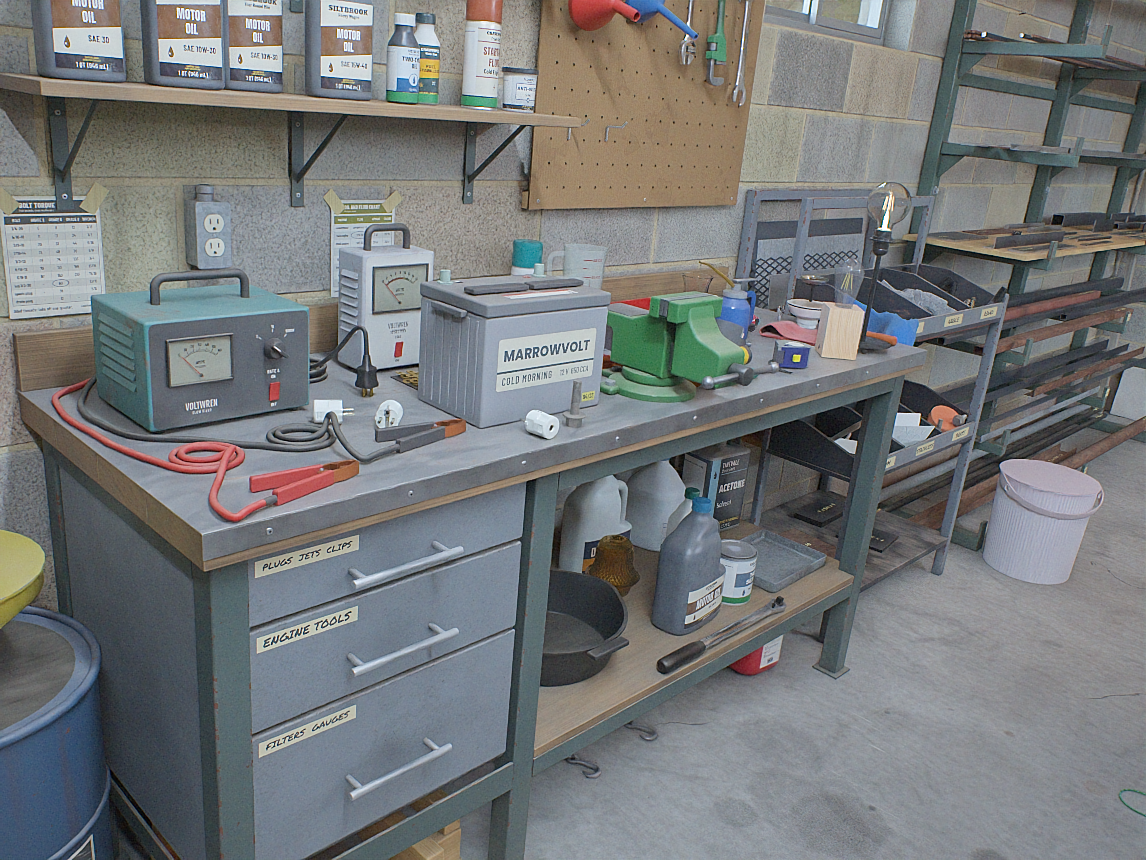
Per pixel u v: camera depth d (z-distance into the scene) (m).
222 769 1.252
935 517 3.588
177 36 1.358
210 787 1.275
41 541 1.594
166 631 1.299
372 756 1.449
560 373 1.592
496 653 1.582
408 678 1.454
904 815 2.105
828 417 2.899
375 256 1.662
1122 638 2.949
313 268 1.801
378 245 1.882
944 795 2.180
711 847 1.963
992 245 3.172
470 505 1.438
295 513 1.176
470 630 1.521
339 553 1.289
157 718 1.385
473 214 2.029
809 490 3.479
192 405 1.381
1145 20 4.462
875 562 2.973
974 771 2.272
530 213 2.140
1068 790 2.236
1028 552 3.234
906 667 2.681
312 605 1.284
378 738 1.446
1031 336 3.414
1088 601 3.167
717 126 2.465
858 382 2.134
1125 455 4.696
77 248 1.497
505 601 1.560
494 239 2.089
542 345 1.545
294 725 1.323
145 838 1.509
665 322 1.704
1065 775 2.288
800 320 2.446
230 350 1.397
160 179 1.562
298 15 1.639
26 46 1.373
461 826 1.956
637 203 2.337
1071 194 4.451
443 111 1.636
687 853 1.941
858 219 3.148
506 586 1.550
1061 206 4.414
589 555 2.323
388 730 1.456
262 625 1.248
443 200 1.964
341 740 1.394
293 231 1.750
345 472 1.269
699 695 2.465
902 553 3.053
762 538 2.665
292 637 1.275
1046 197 4.103
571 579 2.178
